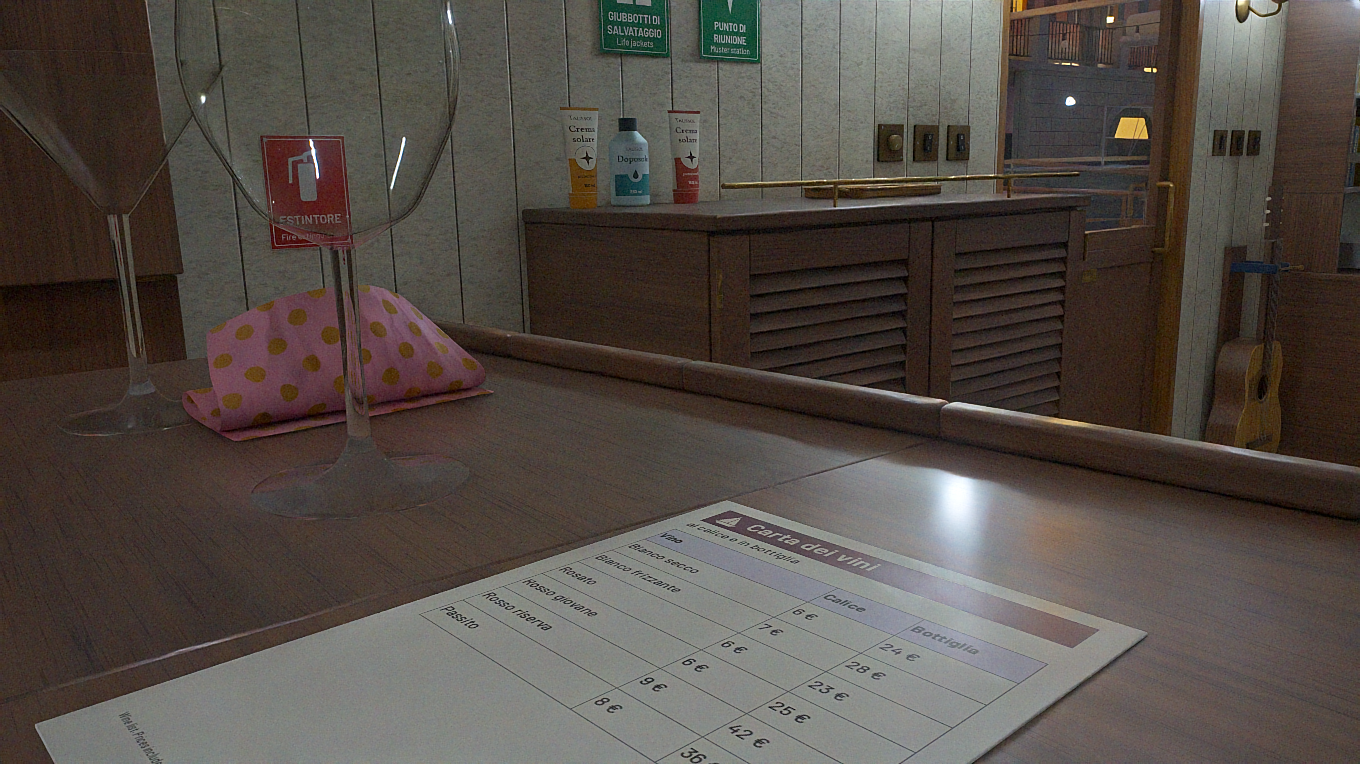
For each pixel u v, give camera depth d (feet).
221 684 0.764
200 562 1.020
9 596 0.946
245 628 0.866
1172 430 10.651
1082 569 0.952
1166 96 9.913
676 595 0.906
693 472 1.288
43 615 0.902
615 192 5.533
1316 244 10.989
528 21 5.357
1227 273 10.785
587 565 0.980
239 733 0.695
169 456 1.420
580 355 1.950
